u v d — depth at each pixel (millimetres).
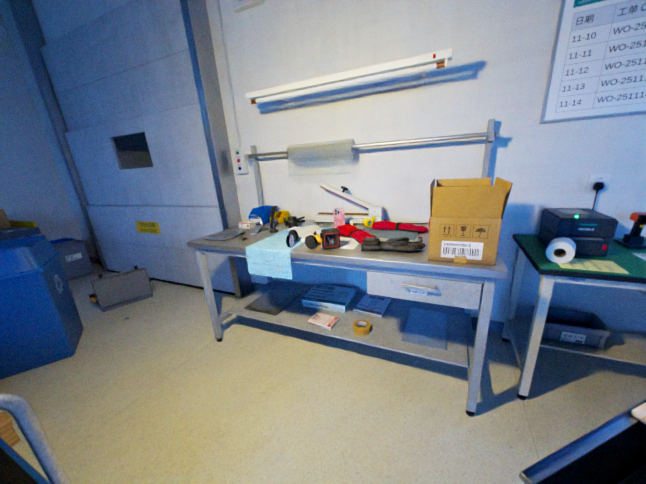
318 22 1762
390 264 1206
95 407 1506
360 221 1923
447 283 1161
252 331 2115
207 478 1122
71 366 1851
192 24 1955
